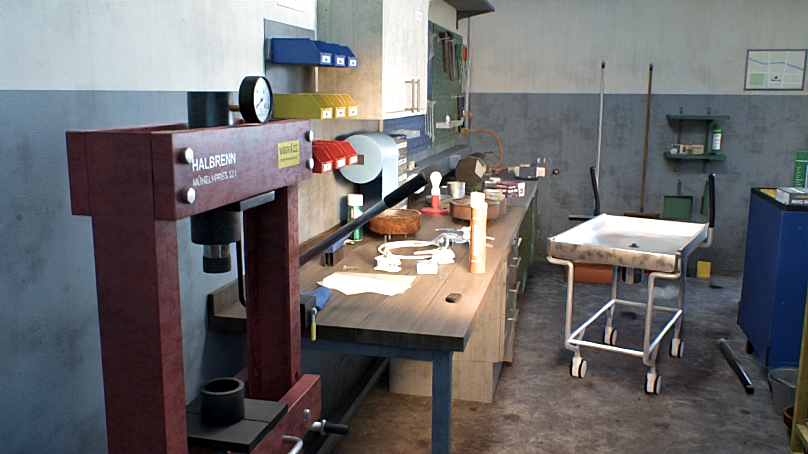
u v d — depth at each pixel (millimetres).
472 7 5311
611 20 6101
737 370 3866
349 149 2630
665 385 3757
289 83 2411
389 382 3637
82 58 1408
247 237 1608
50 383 1365
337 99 2462
